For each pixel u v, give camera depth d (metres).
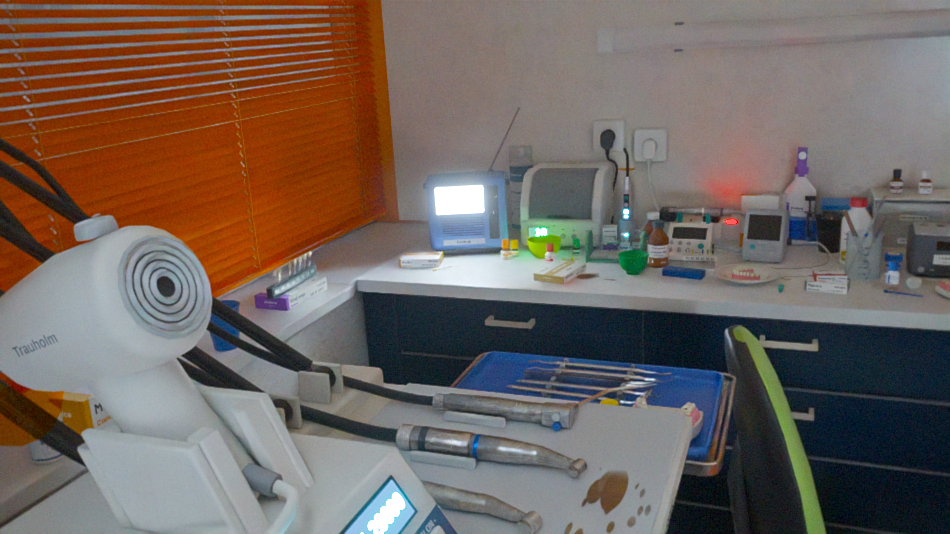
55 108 1.437
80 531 0.391
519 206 2.357
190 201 1.759
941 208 2.049
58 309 0.361
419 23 2.400
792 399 1.731
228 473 0.377
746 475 1.212
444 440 0.657
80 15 1.469
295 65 2.108
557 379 0.969
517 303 1.891
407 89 2.468
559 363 1.008
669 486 0.615
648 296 1.765
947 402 1.635
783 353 1.712
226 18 1.981
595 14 2.223
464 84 2.403
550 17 2.266
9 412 0.626
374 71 2.496
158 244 0.376
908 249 1.820
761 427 1.119
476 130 2.428
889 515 1.727
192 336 0.381
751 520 1.232
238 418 0.400
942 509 1.687
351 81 2.477
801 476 1.105
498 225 2.133
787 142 2.144
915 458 1.678
